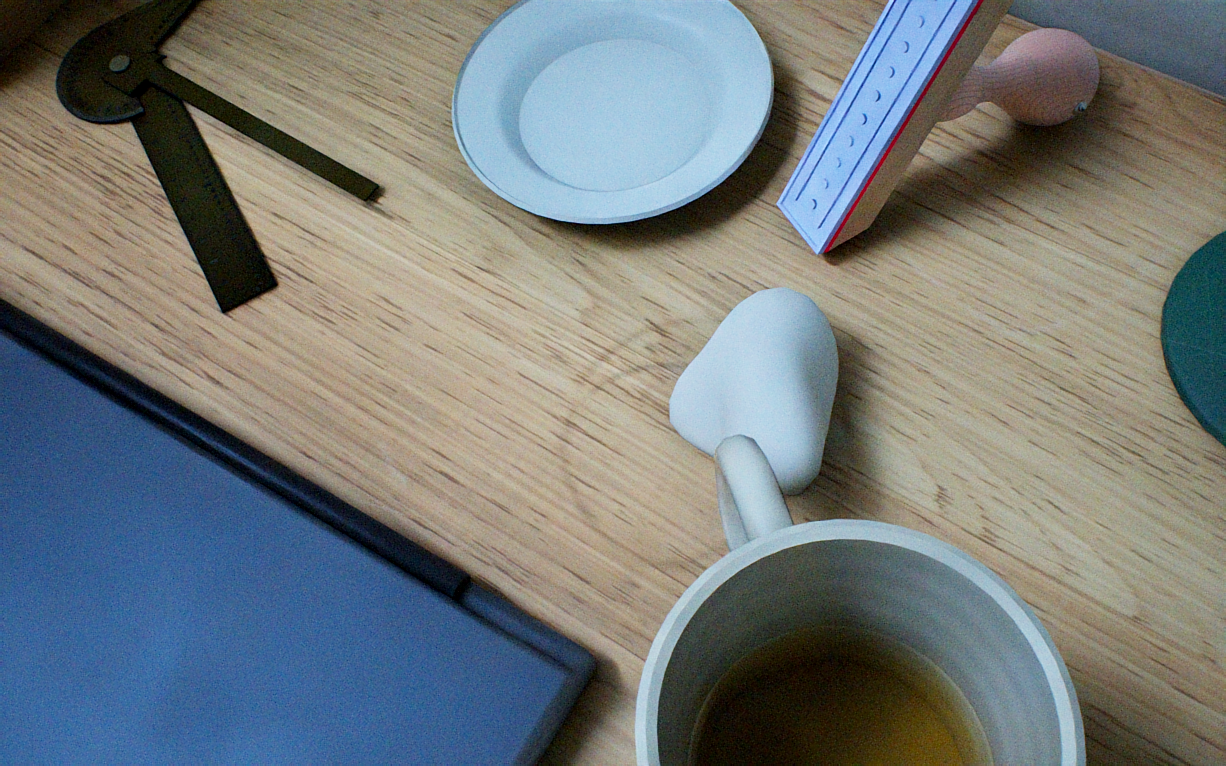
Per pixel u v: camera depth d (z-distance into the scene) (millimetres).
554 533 335
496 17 427
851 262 364
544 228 383
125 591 321
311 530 322
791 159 384
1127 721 295
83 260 400
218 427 347
